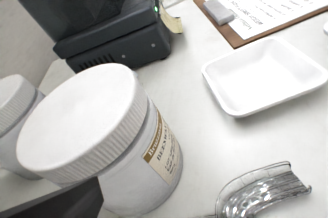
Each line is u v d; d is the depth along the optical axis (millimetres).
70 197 59
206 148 190
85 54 307
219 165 174
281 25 259
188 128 213
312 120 169
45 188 235
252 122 189
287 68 206
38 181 248
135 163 128
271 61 224
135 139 125
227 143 185
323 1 257
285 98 167
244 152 173
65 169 107
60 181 118
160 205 171
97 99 132
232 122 197
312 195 136
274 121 181
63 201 57
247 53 231
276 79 210
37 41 528
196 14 382
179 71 285
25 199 236
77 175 112
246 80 225
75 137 114
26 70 459
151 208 164
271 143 169
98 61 316
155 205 164
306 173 146
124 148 117
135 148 123
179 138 209
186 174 180
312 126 166
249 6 318
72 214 59
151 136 135
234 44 270
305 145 158
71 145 111
